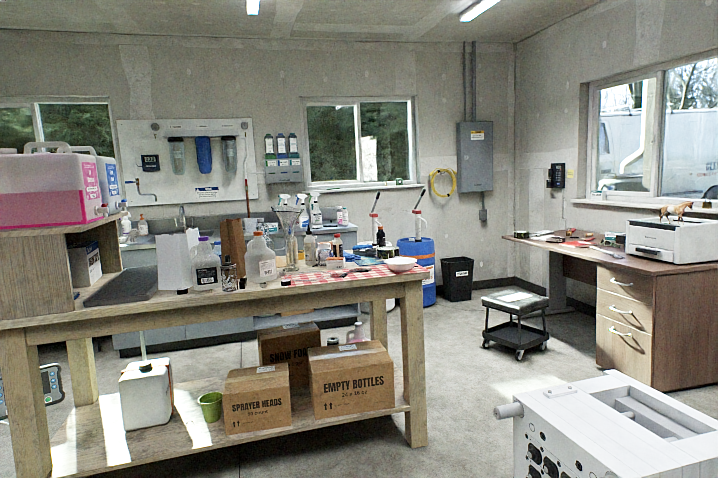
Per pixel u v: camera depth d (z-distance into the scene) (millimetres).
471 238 4935
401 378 2551
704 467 970
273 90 4231
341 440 2382
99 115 9761
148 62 3949
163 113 4026
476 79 4721
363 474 2117
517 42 4748
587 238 3650
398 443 2333
